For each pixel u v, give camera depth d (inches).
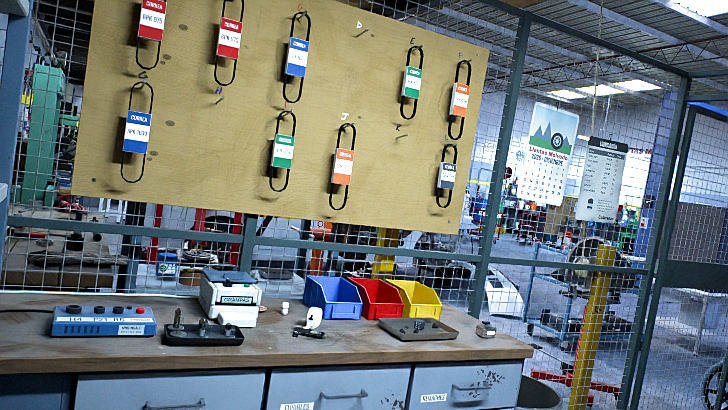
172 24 67.38
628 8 394.77
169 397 52.93
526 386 97.30
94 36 63.70
